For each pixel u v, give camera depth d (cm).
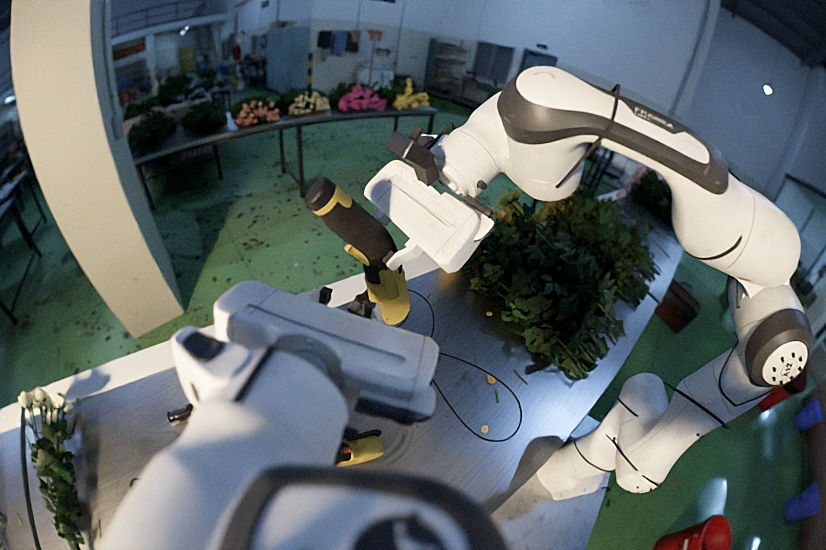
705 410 26.0
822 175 237.2
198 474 7.7
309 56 529.8
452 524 7.5
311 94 223.5
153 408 44.7
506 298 79.7
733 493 86.2
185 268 178.8
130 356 50.9
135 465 33.9
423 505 8.1
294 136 392.8
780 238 14.3
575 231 112.8
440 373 67.4
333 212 30.6
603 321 74.0
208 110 176.5
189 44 1147.5
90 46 41.2
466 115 656.3
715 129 585.9
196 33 1044.7
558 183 30.1
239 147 347.5
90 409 36.7
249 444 10.3
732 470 101.2
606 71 475.9
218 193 256.2
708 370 28.8
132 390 45.4
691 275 297.6
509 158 33.6
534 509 53.9
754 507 67.6
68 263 147.6
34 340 88.8
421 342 24.9
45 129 42.2
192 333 15.4
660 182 187.7
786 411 129.7
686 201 20.1
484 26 620.5
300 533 6.3
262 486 7.8
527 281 80.0
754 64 346.5
